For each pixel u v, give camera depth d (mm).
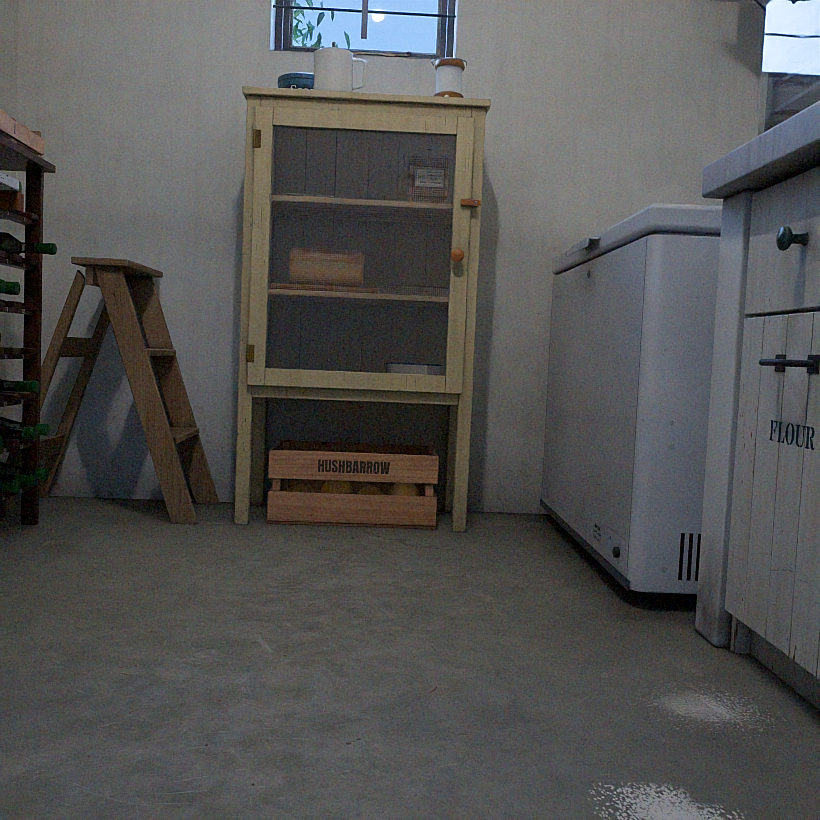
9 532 2369
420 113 2539
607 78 2919
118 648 1512
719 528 1648
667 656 1593
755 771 1154
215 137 2892
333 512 2635
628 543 1890
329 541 2427
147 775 1073
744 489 1553
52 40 2854
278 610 1771
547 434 2854
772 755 1203
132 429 2946
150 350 2556
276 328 2916
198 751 1142
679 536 1861
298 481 2915
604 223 2951
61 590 1845
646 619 1818
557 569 2218
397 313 2925
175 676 1396
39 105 2867
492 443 2989
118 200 2895
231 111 2888
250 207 2541
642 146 2938
